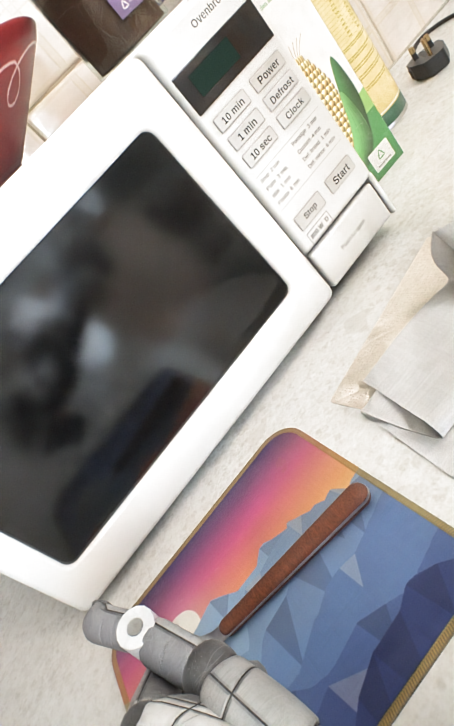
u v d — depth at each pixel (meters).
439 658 0.233
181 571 0.378
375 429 0.345
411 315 0.393
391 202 0.474
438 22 0.759
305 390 0.421
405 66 0.750
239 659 0.185
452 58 0.656
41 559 0.370
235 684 0.172
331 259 0.452
